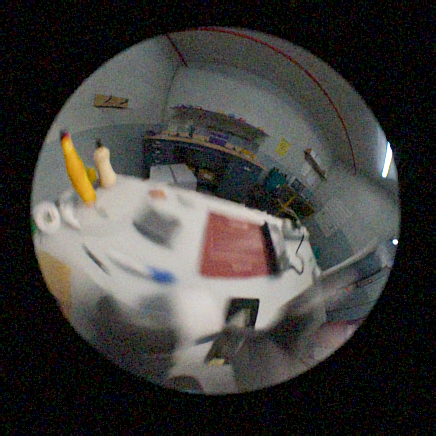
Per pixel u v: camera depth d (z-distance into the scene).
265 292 0.124
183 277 0.118
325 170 1.188
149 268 0.096
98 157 0.083
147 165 1.189
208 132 1.264
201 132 1.275
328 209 1.210
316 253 0.924
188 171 1.037
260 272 0.154
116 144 0.464
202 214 0.230
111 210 0.132
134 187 0.212
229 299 0.104
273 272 0.155
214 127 1.188
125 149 0.650
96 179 0.138
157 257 0.125
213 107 0.896
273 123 0.948
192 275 0.126
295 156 1.298
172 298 0.086
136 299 0.058
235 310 0.087
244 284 0.134
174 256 0.139
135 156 0.913
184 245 0.161
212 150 1.080
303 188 1.593
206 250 0.163
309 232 1.752
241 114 0.957
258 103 0.721
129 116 0.373
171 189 0.260
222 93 0.666
